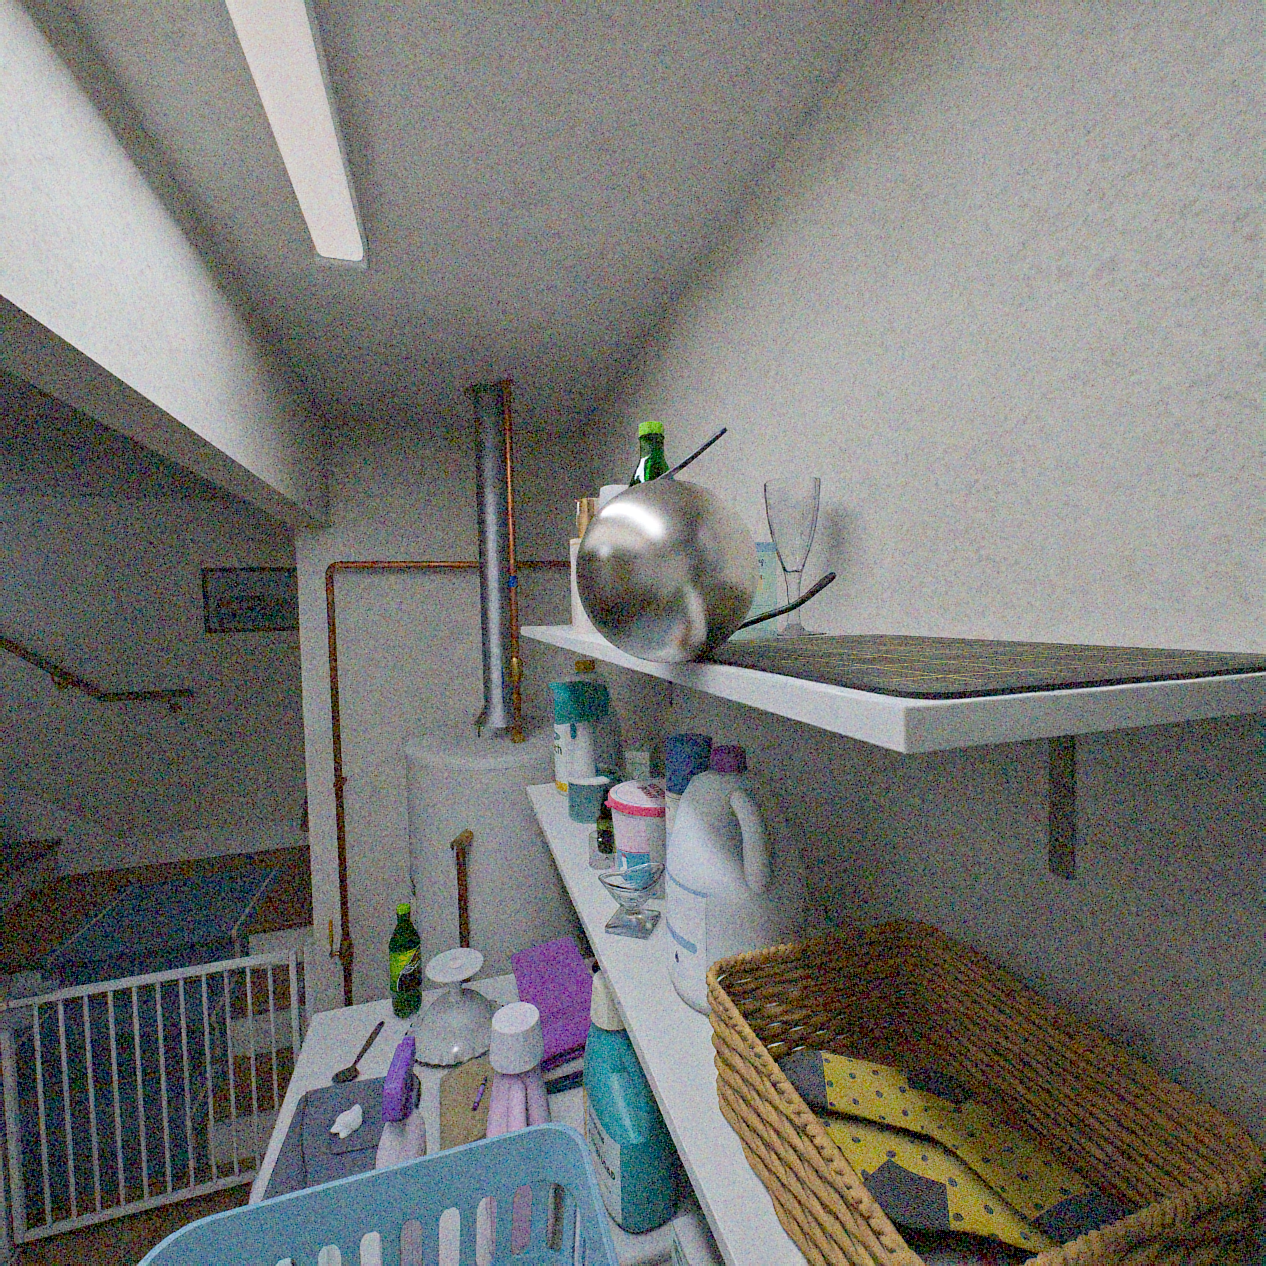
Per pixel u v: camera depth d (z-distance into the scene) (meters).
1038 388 0.484
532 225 0.964
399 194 0.885
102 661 3.037
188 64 0.669
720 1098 0.490
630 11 0.622
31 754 2.963
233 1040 2.246
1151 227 0.403
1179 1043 0.405
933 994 0.546
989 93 0.516
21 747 2.950
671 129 0.777
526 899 1.511
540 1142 0.667
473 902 1.489
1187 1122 0.360
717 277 1.030
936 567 0.591
